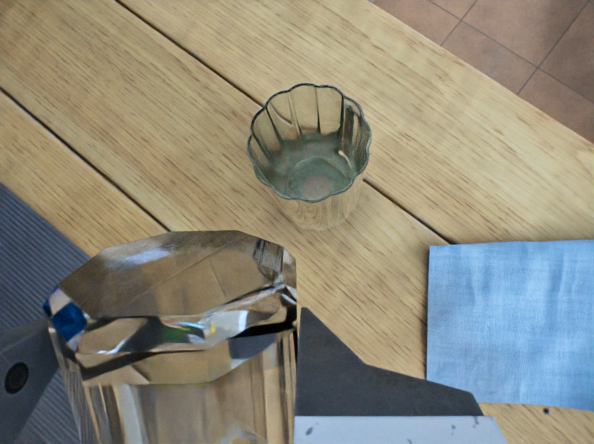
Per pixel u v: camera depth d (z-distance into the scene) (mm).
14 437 98
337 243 280
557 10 1186
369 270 276
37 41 328
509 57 1178
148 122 308
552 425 251
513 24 1192
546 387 251
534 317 256
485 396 254
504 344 257
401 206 285
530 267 253
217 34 314
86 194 303
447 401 73
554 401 250
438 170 282
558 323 254
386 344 267
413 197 280
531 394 252
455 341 260
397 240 277
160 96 310
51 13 331
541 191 273
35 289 292
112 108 312
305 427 65
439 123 287
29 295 292
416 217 283
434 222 276
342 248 279
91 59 321
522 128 281
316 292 277
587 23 1172
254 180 293
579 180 272
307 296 277
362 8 306
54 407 278
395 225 279
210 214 292
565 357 251
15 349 99
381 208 281
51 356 113
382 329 269
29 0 335
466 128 284
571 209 269
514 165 277
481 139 282
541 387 252
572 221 268
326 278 277
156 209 296
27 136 315
